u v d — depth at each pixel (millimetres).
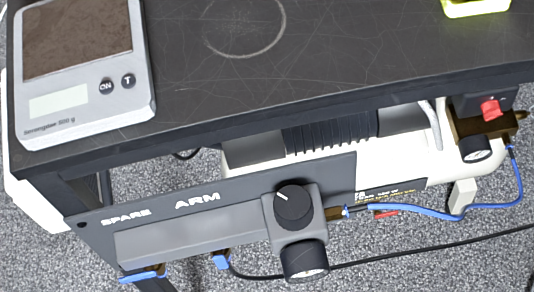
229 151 932
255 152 942
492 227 1266
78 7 500
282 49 513
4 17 1392
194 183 1292
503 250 1256
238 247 1263
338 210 656
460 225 1268
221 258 675
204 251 662
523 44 513
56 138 488
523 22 518
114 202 1286
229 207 649
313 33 516
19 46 498
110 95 485
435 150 1059
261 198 643
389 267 1252
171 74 510
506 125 1001
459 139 999
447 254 1256
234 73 509
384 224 1269
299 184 643
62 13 500
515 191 1281
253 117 511
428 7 521
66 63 489
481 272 1248
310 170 619
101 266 1259
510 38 514
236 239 651
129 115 485
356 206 659
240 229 644
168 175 1296
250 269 1254
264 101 504
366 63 510
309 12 521
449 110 1008
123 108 483
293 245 636
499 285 1242
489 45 513
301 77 508
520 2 522
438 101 1050
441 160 1070
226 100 504
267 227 637
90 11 499
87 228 624
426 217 1272
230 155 937
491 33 515
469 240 998
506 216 1270
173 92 507
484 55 511
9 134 502
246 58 512
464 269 1249
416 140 1029
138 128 501
